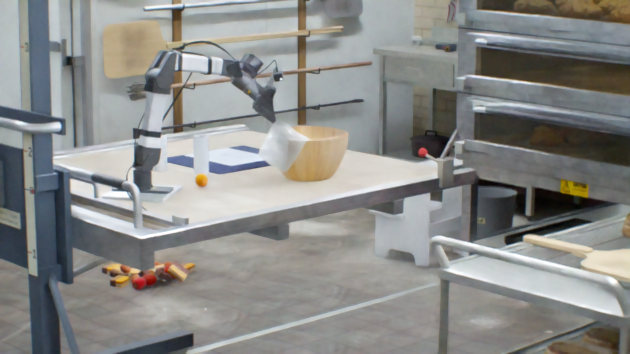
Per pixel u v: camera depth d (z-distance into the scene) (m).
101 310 6.425
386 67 8.840
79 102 7.721
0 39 8.075
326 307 6.487
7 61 8.048
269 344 5.961
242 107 8.434
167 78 4.623
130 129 7.898
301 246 7.578
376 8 9.074
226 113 8.356
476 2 6.755
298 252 7.455
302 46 8.663
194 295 6.671
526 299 3.571
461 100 6.973
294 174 4.889
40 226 4.294
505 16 6.634
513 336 6.058
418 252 7.180
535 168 6.685
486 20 6.724
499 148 6.775
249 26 8.375
